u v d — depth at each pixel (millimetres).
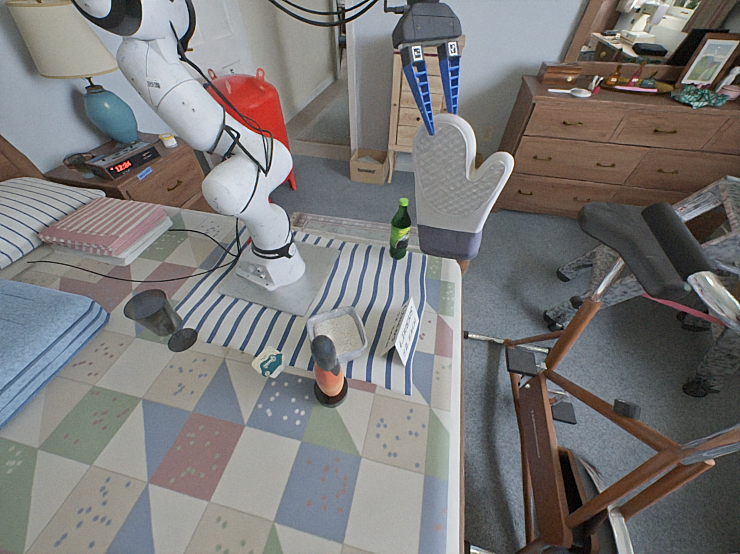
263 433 612
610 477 1093
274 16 2836
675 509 1033
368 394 669
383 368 710
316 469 569
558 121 1675
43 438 602
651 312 1612
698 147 1625
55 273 910
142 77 524
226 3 1950
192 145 601
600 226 725
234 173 582
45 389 669
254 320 800
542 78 1731
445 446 599
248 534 506
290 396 664
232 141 623
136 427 618
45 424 620
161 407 645
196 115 559
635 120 1593
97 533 505
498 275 1788
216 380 687
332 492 545
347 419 633
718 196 1145
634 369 1384
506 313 1594
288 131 3236
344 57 5702
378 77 2156
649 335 1512
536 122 1703
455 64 501
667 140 1629
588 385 1329
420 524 517
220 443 599
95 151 1488
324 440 604
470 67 1989
